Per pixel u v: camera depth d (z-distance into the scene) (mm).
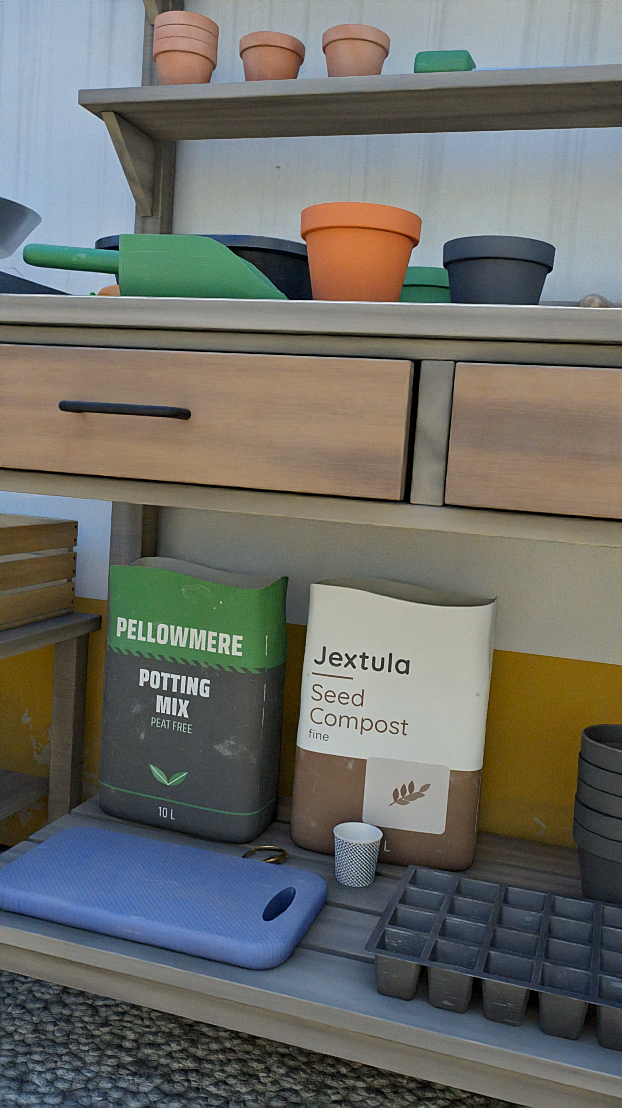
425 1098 1107
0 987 1267
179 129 1393
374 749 1242
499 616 1413
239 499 890
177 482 930
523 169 1352
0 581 1358
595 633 1374
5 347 927
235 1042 1186
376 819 1251
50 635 1413
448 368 823
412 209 1403
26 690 1667
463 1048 890
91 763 1640
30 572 1426
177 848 1196
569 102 1187
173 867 1142
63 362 909
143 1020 1217
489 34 1351
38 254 1006
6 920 1046
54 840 1194
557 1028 900
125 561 1511
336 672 1245
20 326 944
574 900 1082
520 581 1399
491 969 954
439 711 1221
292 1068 1143
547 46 1330
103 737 1348
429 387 829
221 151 1483
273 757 1321
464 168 1376
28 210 1325
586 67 1120
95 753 1636
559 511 785
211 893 1082
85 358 902
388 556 1455
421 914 1028
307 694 1262
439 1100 1105
